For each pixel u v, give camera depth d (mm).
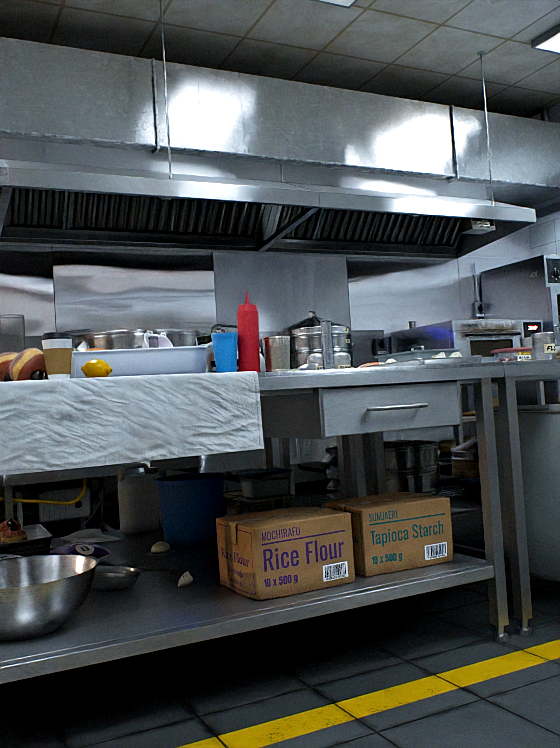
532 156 6006
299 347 4799
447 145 5609
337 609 1830
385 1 4540
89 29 4643
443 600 2509
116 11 4454
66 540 2906
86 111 4380
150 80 4572
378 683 1822
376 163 5303
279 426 2037
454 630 2187
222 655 2101
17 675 1490
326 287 5746
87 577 1693
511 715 1592
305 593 1896
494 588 2063
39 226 4682
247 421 1709
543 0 4640
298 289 5633
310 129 5071
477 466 3518
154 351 1764
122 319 5009
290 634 2252
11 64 4201
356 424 1872
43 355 1627
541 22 4924
